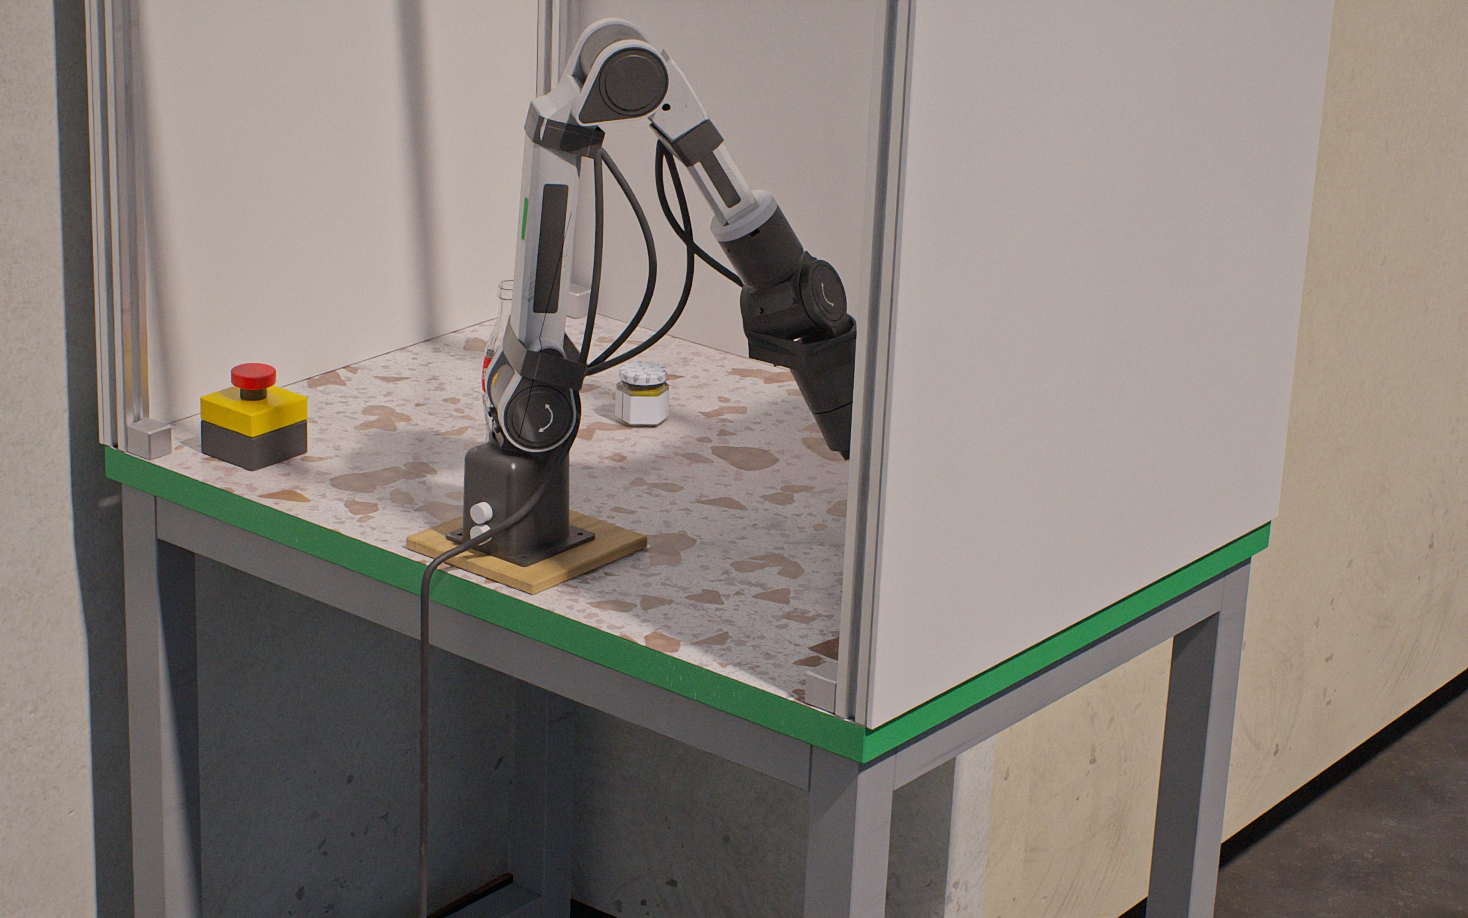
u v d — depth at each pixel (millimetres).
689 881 3492
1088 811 3494
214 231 2937
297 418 2876
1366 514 3901
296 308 3047
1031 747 3348
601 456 2921
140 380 2872
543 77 3224
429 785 3504
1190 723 2898
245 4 2894
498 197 3232
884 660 2396
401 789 3466
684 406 3055
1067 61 2379
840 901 2488
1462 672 4708
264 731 3261
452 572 2657
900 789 3277
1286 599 3774
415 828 3503
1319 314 3649
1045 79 2362
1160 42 2477
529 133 2573
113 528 3015
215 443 2871
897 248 2275
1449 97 3788
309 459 2885
